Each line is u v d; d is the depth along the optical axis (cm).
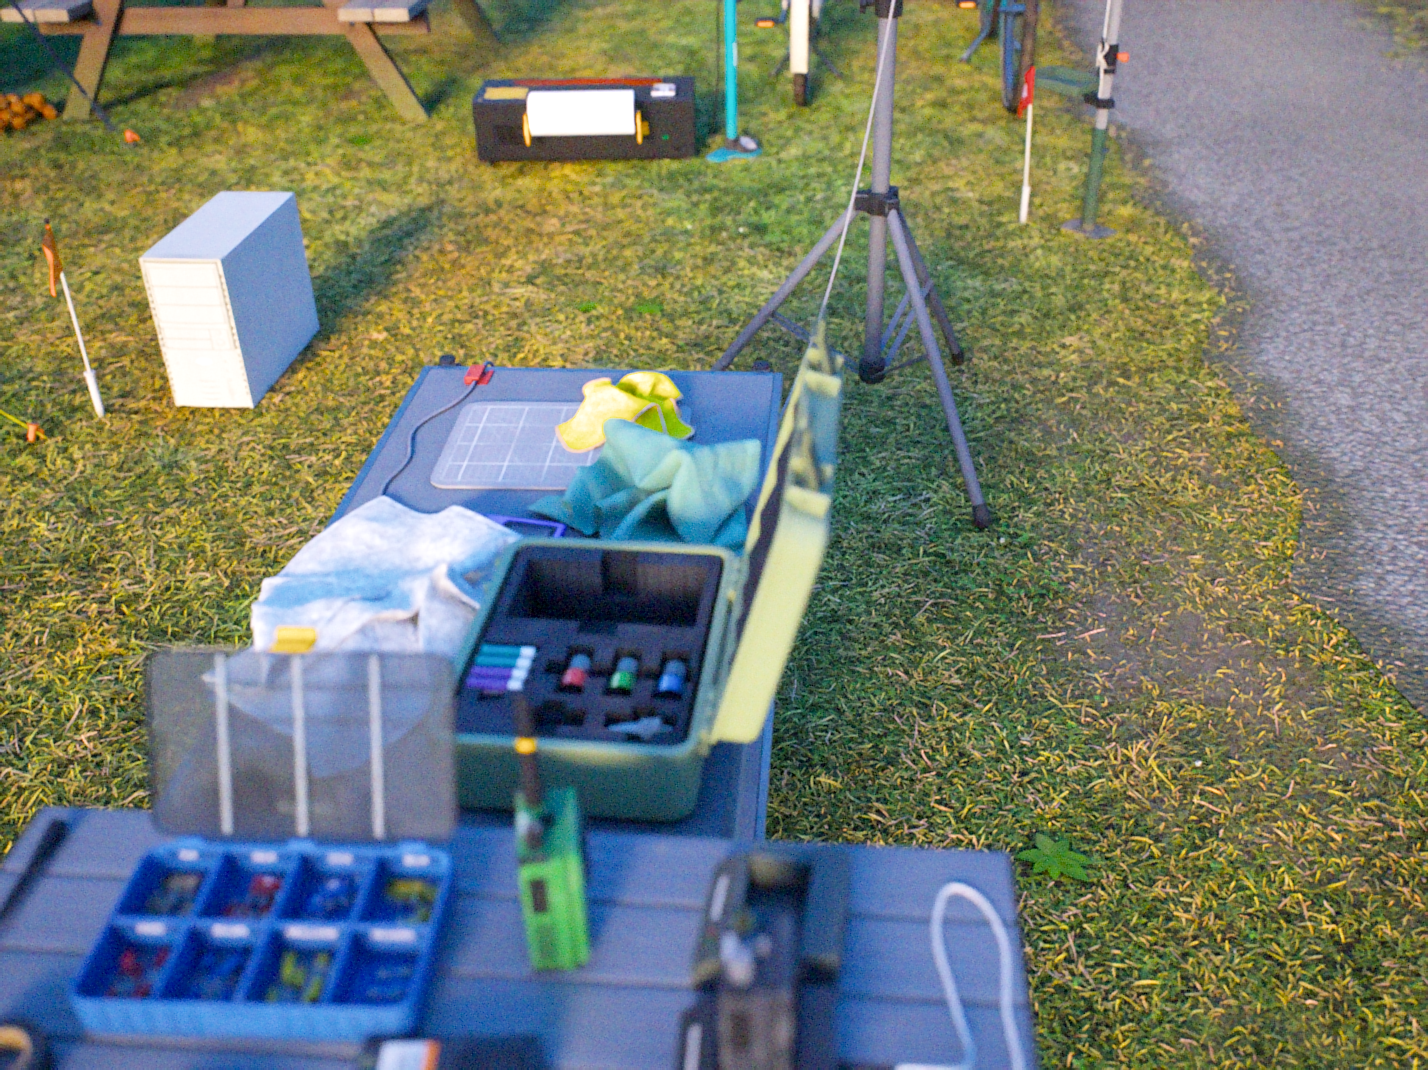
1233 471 280.4
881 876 92.7
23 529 270.6
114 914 87.0
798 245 392.7
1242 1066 162.0
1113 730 212.8
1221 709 217.1
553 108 436.5
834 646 233.4
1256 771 204.8
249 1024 81.4
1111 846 192.8
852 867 93.5
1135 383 316.0
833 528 262.5
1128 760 207.8
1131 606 241.6
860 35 617.4
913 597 245.2
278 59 597.5
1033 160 456.5
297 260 334.9
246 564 257.0
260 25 501.3
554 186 445.0
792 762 208.6
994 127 492.2
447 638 131.5
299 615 130.1
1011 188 432.7
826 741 211.7
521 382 185.7
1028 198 426.3
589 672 119.7
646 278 374.9
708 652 119.4
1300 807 198.6
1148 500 271.9
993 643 233.2
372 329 348.7
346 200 437.0
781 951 71.8
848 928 89.0
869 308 280.7
